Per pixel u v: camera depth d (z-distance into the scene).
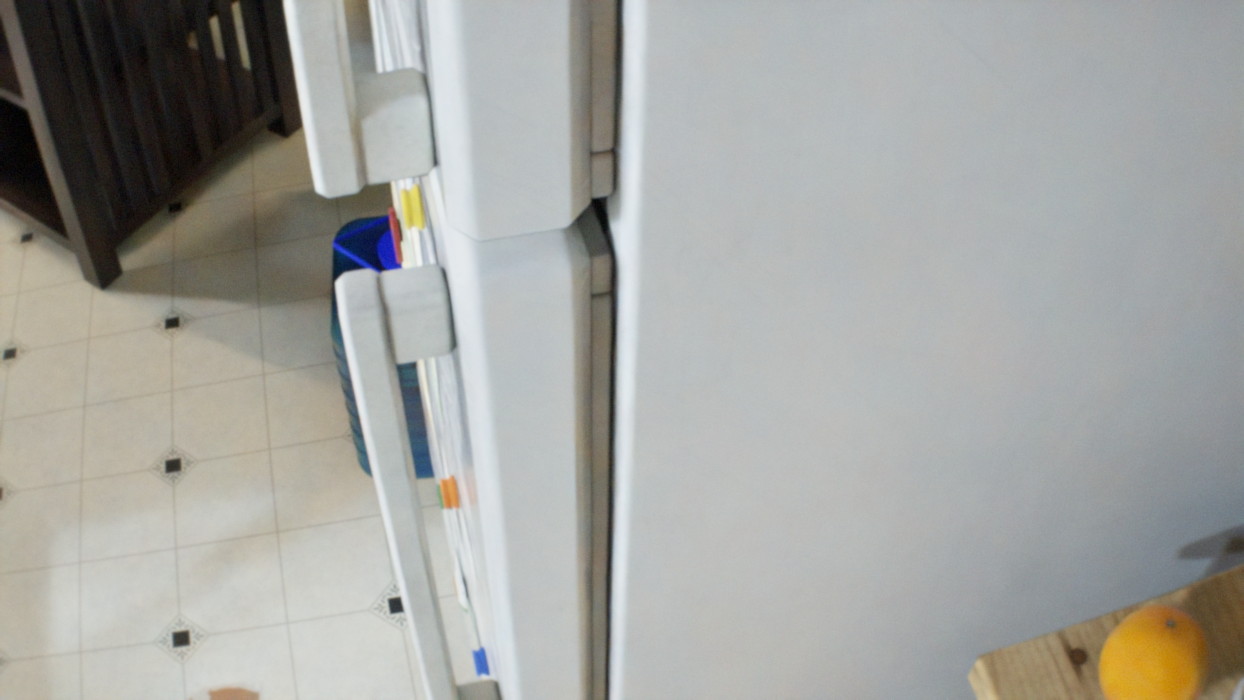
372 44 2.782
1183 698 0.659
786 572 0.752
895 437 0.676
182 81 2.191
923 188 0.542
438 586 1.791
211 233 2.329
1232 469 0.834
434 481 1.924
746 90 0.480
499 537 0.660
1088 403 0.707
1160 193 0.585
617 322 0.571
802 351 0.603
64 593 1.755
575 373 0.578
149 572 1.790
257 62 2.347
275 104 2.451
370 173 0.503
